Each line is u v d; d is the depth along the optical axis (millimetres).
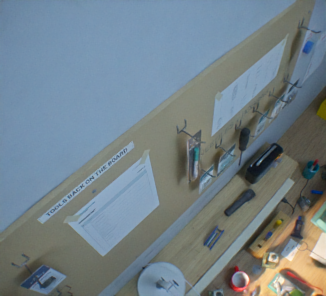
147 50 466
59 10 316
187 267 1208
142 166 646
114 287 1101
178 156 761
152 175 710
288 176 1419
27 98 355
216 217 1321
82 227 609
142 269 1215
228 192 1384
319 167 1625
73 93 407
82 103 431
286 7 753
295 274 1333
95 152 524
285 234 1447
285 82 1101
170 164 754
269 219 1498
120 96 485
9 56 305
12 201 437
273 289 1276
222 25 580
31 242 508
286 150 1720
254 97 931
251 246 1371
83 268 741
